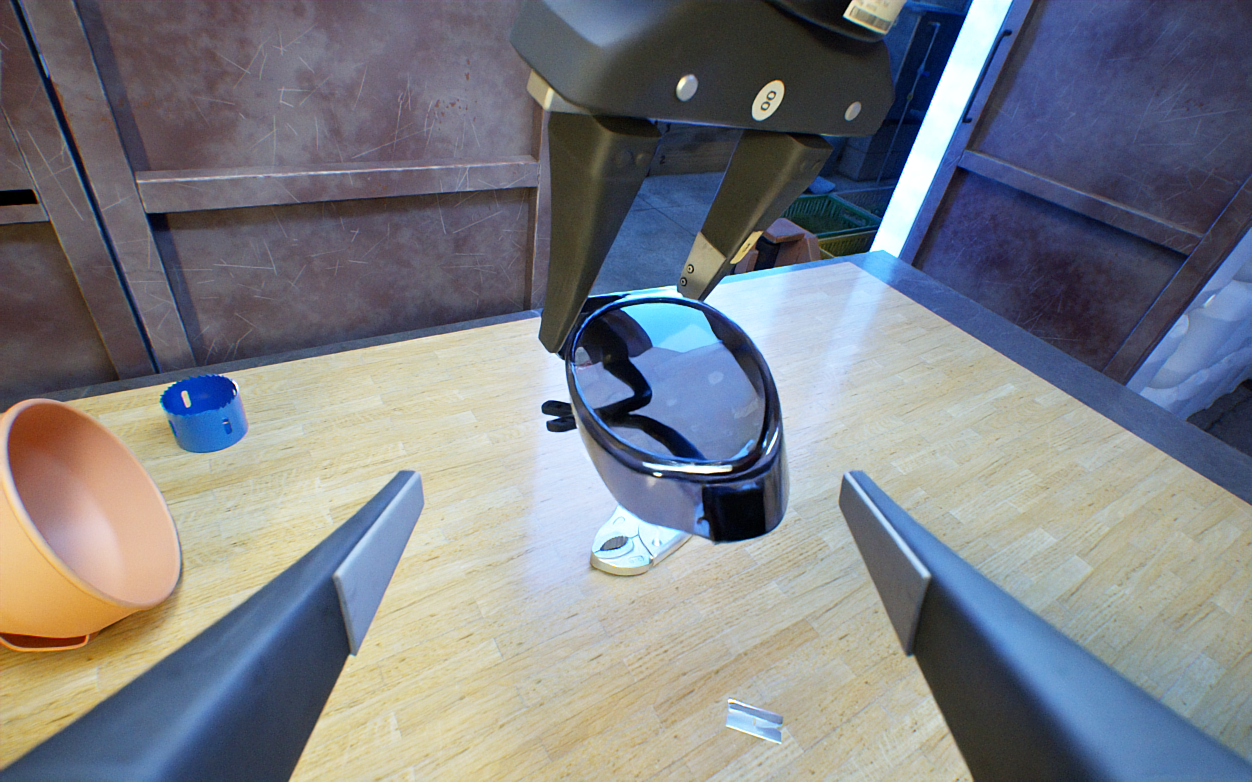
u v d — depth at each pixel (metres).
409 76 0.822
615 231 0.182
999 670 0.080
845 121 0.195
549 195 1.006
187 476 0.524
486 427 0.627
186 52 0.688
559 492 0.573
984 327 0.983
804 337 0.868
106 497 0.458
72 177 0.674
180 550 0.470
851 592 0.534
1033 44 1.346
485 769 0.385
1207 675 0.522
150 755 0.065
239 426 0.558
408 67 0.815
